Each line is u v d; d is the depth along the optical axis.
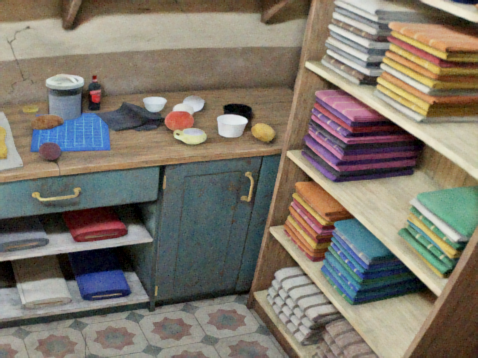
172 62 2.229
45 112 2.101
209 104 2.227
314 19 1.588
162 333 2.303
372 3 1.414
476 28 1.468
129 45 2.126
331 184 1.746
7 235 2.014
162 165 1.909
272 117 2.162
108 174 1.852
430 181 1.805
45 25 1.971
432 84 1.272
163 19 2.086
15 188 1.785
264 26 2.220
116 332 2.292
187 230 2.111
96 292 2.283
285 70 2.396
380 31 1.414
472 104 1.350
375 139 1.673
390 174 1.793
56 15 1.955
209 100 2.260
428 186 1.778
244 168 1.993
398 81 1.382
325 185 1.747
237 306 2.456
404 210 1.652
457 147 1.265
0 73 2.052
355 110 1.619
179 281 2.287
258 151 1.942
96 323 2.326
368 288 1.738
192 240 2.153
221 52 2.255
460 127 1.363
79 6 1.801
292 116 1.821
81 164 1.797
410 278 1.777
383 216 1.619
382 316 1.767
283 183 2.005
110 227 2.087
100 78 2.191
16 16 1.912
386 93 1.430
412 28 1.296
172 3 2.047
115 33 2.074
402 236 1.497
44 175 1.769
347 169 1.728
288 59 2.361
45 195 1.837
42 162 1.797
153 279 2.269
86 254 2.469
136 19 2.056
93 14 1.994
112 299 2.327
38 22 1.954
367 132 1.653
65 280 2.402
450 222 1.329
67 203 1.884
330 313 2.030
